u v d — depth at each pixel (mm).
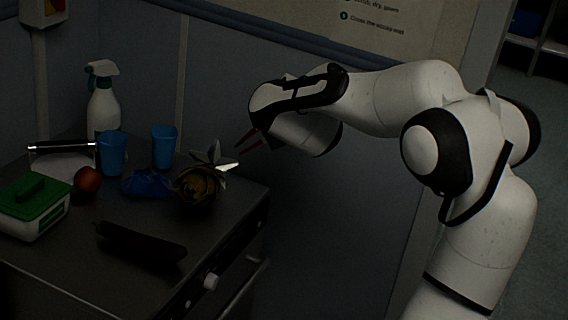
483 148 877
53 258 1352
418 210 1667
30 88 1708
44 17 1562
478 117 887
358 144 1670
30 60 1674
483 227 886
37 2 1534
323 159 1736
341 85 1064
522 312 2733
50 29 1702
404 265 1758
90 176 1516
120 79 1927
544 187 3606
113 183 1597
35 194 1406
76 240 1407
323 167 1747
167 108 1896
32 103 1735
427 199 1643
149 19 1790
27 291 1332
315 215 1826
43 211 1367
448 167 862
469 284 929
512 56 5252
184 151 1937
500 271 914
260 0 1619
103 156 1584
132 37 1842
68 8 1630
